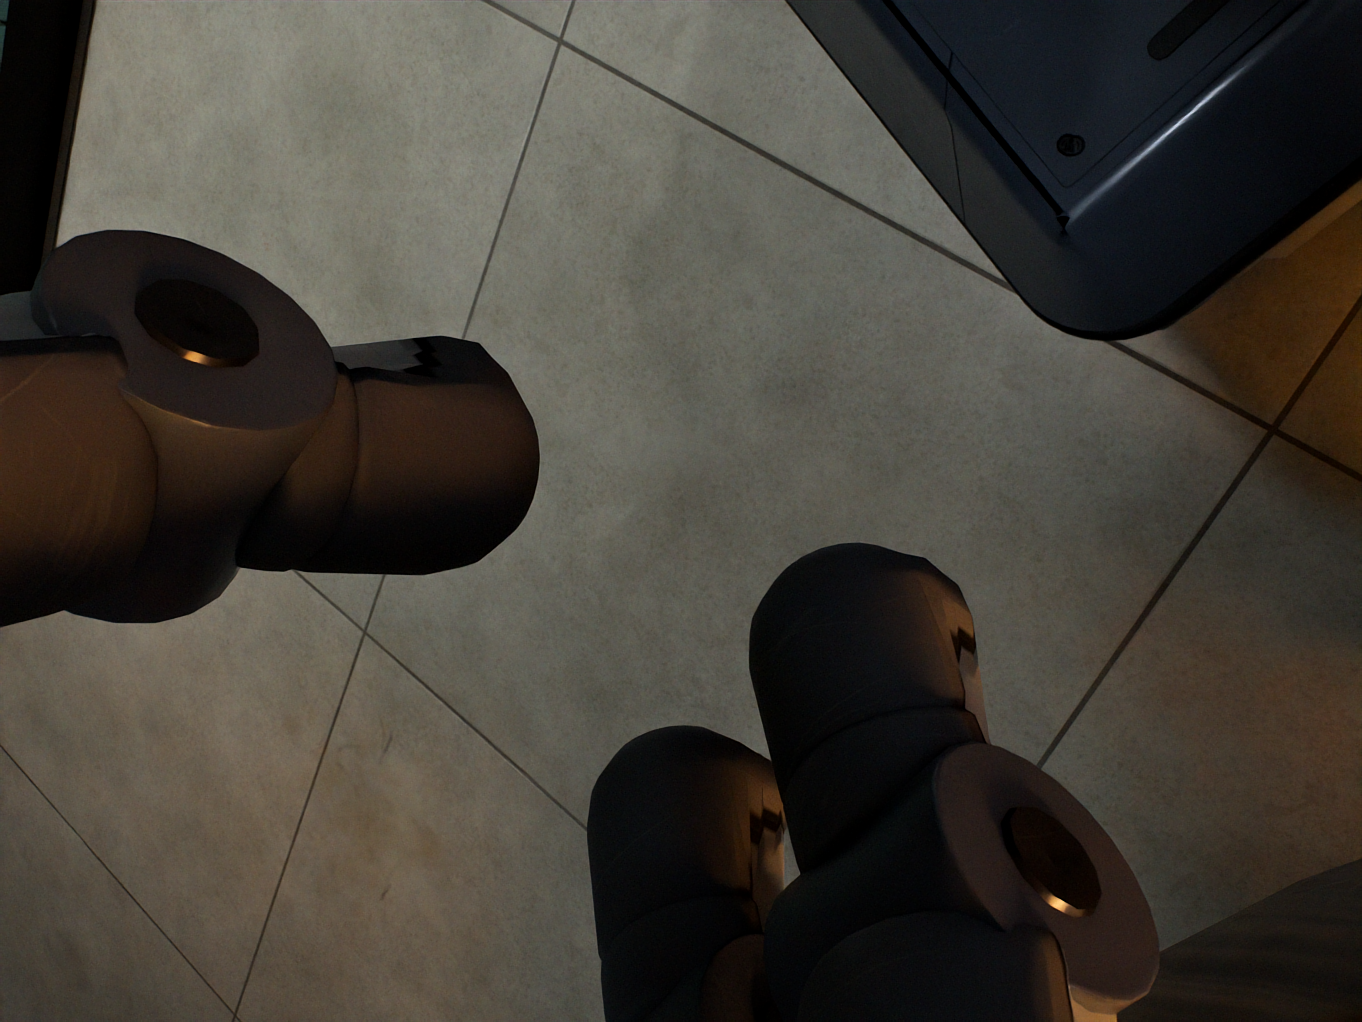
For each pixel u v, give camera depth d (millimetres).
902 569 85
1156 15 501
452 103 1053
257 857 1427
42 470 65
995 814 69
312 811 1352
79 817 1641
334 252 1168
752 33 885
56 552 67
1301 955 92
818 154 874
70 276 73
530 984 1206
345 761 1304
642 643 1048
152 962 1605
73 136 1365
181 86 1247
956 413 852
